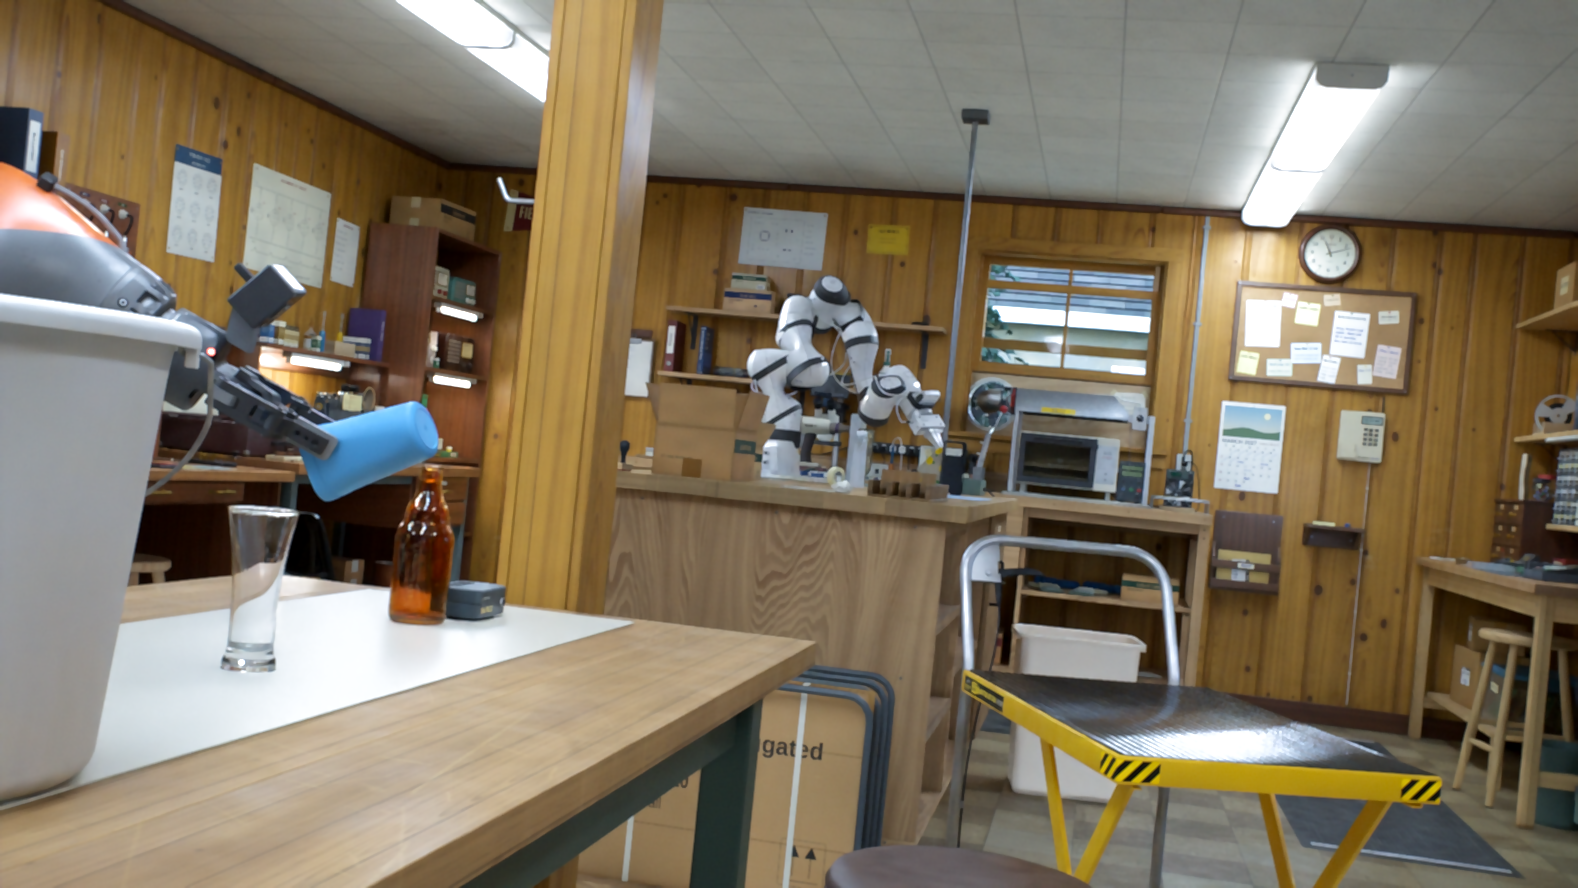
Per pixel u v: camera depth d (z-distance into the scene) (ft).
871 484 11.543
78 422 2.725
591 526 6.859
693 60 17.147
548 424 6.815
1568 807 16.330
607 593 11.966
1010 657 21.274
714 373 23.949
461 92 19.996
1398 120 16.740
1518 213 21.082
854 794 10.258
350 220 22.573
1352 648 22.432
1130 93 16.713
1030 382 23.766
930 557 11.453
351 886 2.502
